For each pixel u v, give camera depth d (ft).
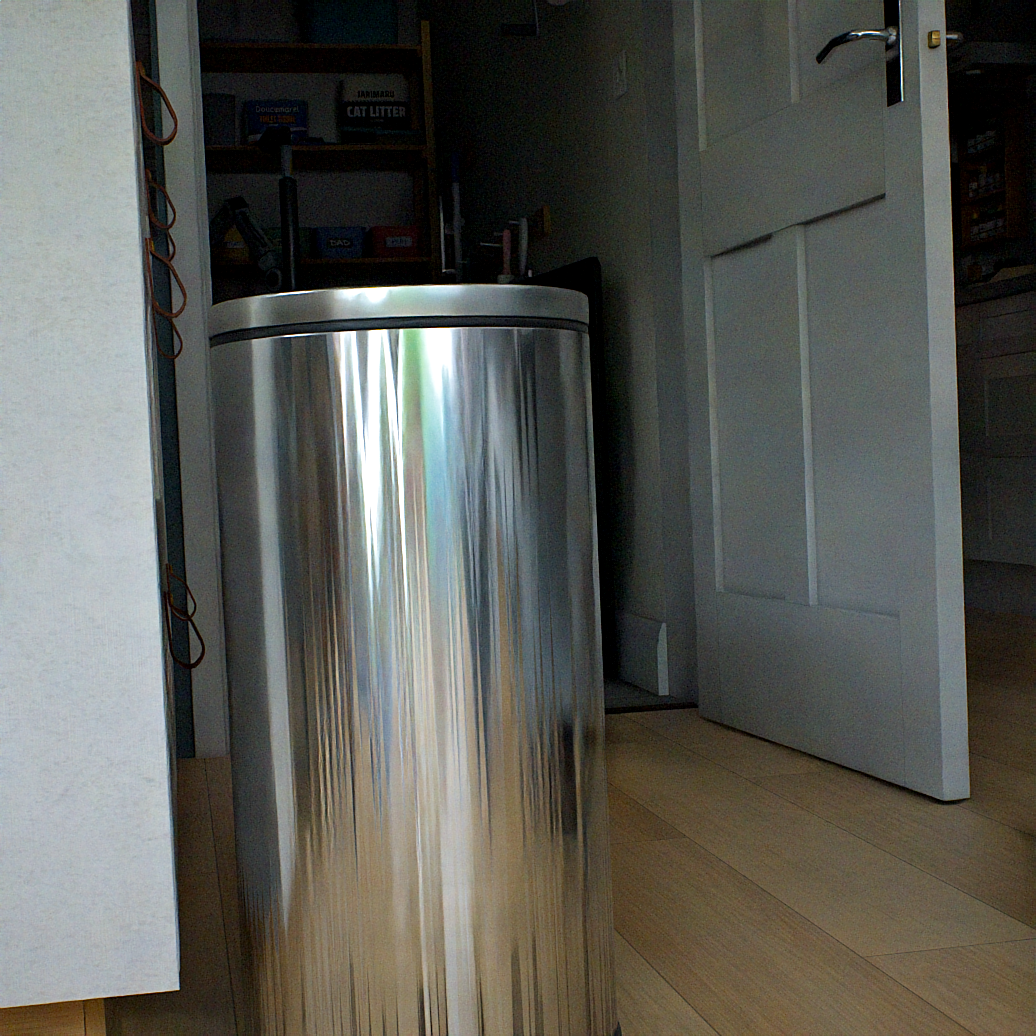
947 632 7.363
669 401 10.914
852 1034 4.556
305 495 4.056
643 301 11.384
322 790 4.085
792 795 7.779
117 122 4.112
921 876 6.207
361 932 4.072
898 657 7.708
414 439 4.007
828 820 7.218
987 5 17.356
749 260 9.180
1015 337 14.947
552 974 4.186
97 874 4.164
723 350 9.595
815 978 5.055
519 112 14.915
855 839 6.843
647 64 11.007
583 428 4.327
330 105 20.122
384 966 4.065
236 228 18.831
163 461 9.460
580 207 12.944
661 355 11.037
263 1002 4.266
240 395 4.167
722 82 9.403
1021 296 14.806
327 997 4.114
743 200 9.102
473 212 17.332
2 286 4.070
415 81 20.176
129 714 4.167
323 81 20.095
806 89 8.401
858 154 7.817
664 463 11.097
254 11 19.901
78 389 4.115
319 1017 4.128
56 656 4.126
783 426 8.769
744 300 9.274
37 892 4.136
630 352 11.767
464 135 17.607
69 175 4.093
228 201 17.141
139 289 4.136
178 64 9.359
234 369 4.181
